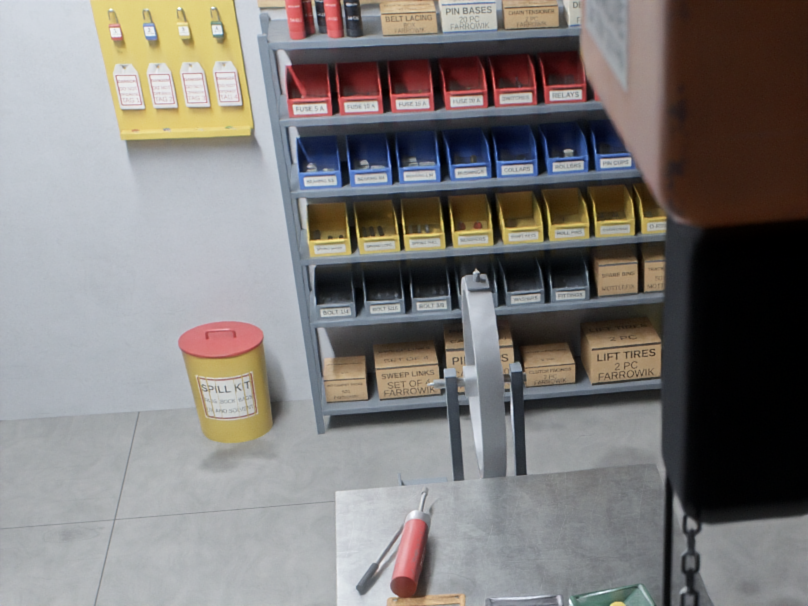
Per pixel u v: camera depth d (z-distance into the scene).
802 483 0.895
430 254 5.198
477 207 5.400
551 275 5.593
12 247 5.308
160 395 5.702
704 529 4.899
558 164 5.104
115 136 5.140
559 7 5.083
